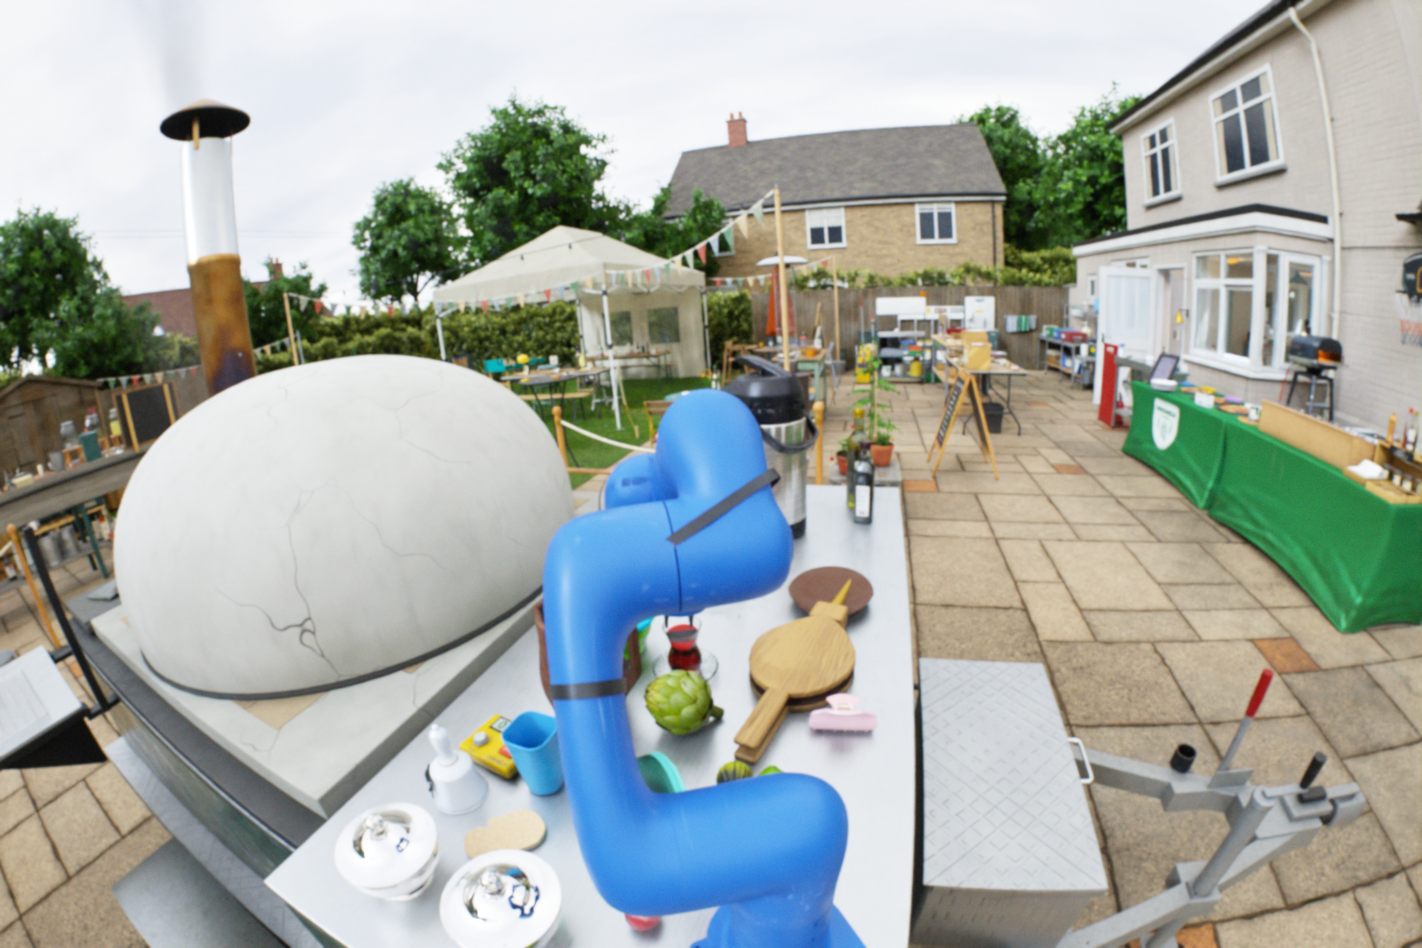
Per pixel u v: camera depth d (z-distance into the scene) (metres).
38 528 3.852
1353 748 1.027
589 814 0.284
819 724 0.700
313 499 0.836
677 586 0.344
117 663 0.933
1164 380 4.106
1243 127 4.248
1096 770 1.056
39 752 0.709
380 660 0.883
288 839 0.574
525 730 0.655
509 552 1.076
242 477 0.811
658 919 0.441
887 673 0.808
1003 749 0.925
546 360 14.819
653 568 0.340
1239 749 1.312
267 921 0.761
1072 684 1.919
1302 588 2.029
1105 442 5.101
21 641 2.414
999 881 0.657
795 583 1.067
